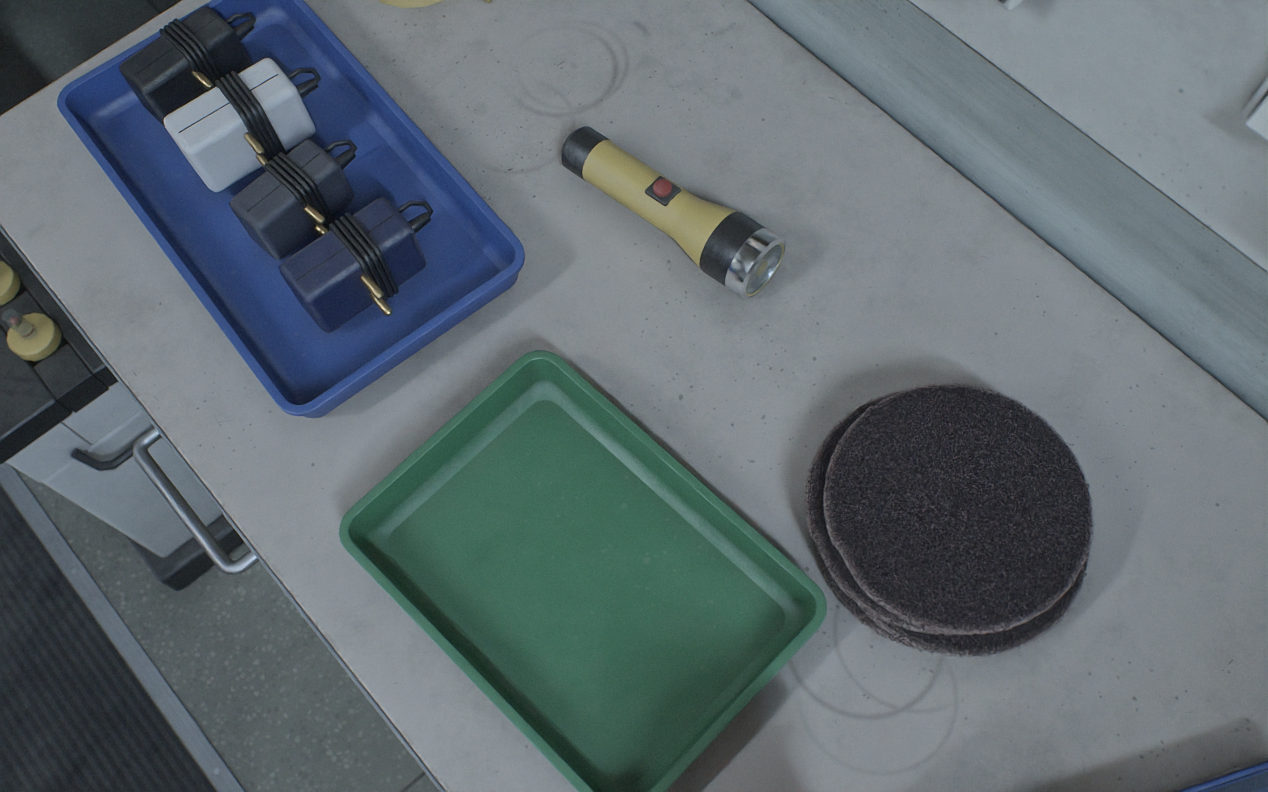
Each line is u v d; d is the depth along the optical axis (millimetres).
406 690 557
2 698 1387
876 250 641
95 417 1108
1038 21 464
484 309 637
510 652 560
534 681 554
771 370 615
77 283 655
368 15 723
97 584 1440
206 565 1425
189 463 609
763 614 562
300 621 1410
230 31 663
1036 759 532
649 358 621
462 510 590
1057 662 549
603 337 627
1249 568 563
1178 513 575
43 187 682
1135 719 537
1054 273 631
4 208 677
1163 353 610
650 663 555
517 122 686
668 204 625
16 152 693
